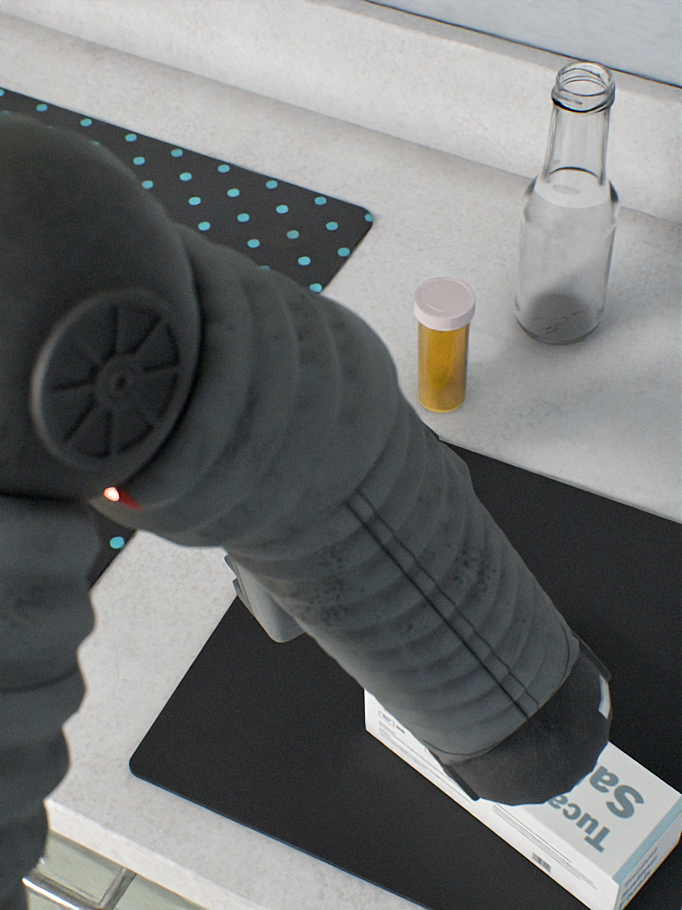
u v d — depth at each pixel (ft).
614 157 3.583
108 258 1.032
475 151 3.776
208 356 1.164
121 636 2.911
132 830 2.651
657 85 3.444
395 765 2.704
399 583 1.474
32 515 1.056
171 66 4.092
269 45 3.861
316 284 3.519
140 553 3.038
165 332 1.071
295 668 2.839
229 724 2.766
